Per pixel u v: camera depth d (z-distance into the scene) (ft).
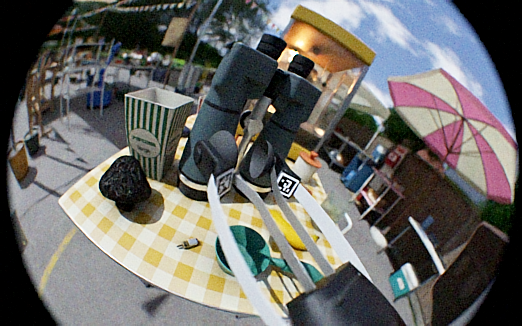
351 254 0.283
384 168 8.376
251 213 1.078
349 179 10.788
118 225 0.525
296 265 0.223
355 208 8.227
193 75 10.781
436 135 5.491
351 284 0.172
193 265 0.605
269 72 0.651
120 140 3.917
